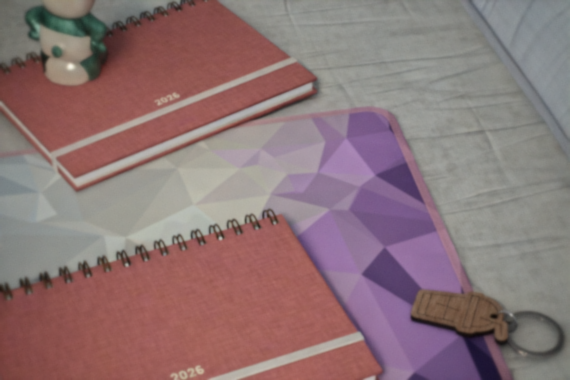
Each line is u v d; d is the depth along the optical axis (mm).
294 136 737
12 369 592
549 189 706
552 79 623
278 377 589
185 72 766
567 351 618
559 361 613
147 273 637
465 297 634
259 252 648
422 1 847
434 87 776
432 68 791
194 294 627
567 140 610
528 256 667
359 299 640
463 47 807
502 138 739
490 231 681
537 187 707
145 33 798
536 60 636
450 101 766
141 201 696
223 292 628
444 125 749
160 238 674
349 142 733
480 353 613
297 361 596
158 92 751
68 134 722
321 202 695
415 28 823
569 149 614
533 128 746
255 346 602
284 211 690
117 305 621
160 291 628
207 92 749
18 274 655
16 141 740
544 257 666
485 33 701
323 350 600
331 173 713
